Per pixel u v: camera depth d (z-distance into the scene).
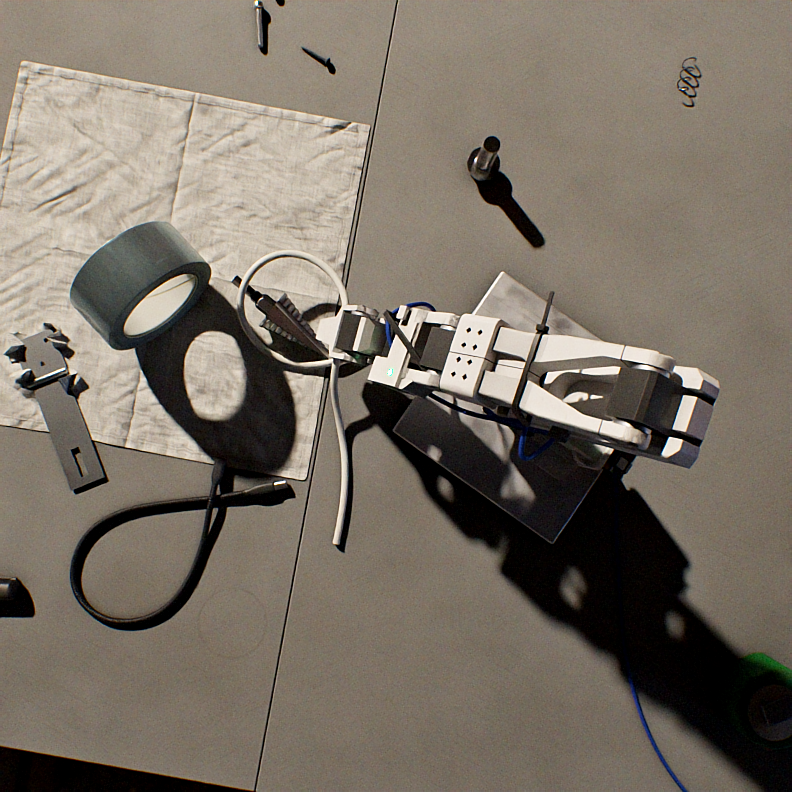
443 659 0.579
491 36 0.601
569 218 0.595
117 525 0.581
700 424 0.330
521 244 0.594
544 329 0.369
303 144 0.595
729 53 0.602
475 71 0.600
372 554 0.582
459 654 0.579
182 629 0.578
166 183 0.592
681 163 0.598
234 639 0.578
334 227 0.592
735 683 0.554
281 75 0.598
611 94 0.600
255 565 0.581
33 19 0.599
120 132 0.594
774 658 0.581
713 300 0.593
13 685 0.575
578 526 0.585
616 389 0.335
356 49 0.600
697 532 0.585
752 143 0.599
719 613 0.582
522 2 0.603
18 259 0.589
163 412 0.585
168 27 0.599
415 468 0.585
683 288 0.594
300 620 0.579
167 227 0.514
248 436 0.584
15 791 1.141
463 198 0.595
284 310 0.560
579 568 0.583
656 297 0.593
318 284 0.590
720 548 0.585
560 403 0.353
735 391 0.590
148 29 0.599
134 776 1.339
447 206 0.595
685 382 0.334
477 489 0.569
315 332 0.588
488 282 0.592
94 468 0.580
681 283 0.594
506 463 0.570
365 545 0.582
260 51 0.599
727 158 0.599
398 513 0.584
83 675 0.576
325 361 0.580
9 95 0.596
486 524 0.584
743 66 0.602
